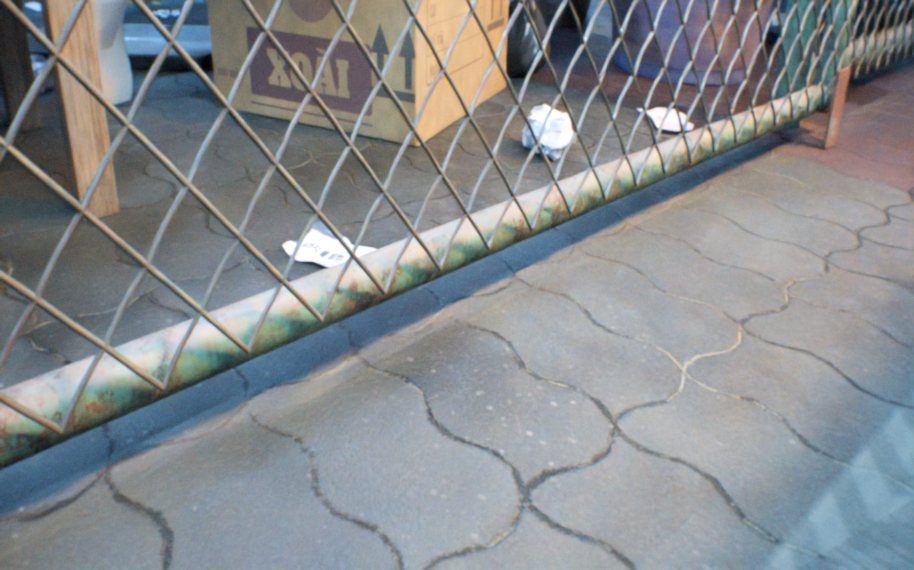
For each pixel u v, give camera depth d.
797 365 0.668
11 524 0.469
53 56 0.387
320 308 0.573
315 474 0.520
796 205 1.015
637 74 1.678
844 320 0.743
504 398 0.606
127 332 0.667
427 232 0.666
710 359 0.670
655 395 0.619
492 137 1.225
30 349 0.637
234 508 0.489
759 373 0.654
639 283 0.794
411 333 0.686
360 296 0.599
